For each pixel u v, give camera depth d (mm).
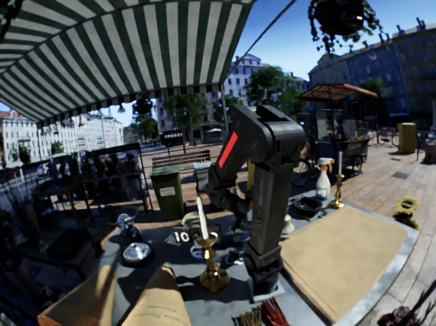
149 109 2308
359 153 3010
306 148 5284
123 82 2125
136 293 314
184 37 1597
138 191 2750
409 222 357
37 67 984
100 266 399
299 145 220
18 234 489
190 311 271
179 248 533
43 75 1170
